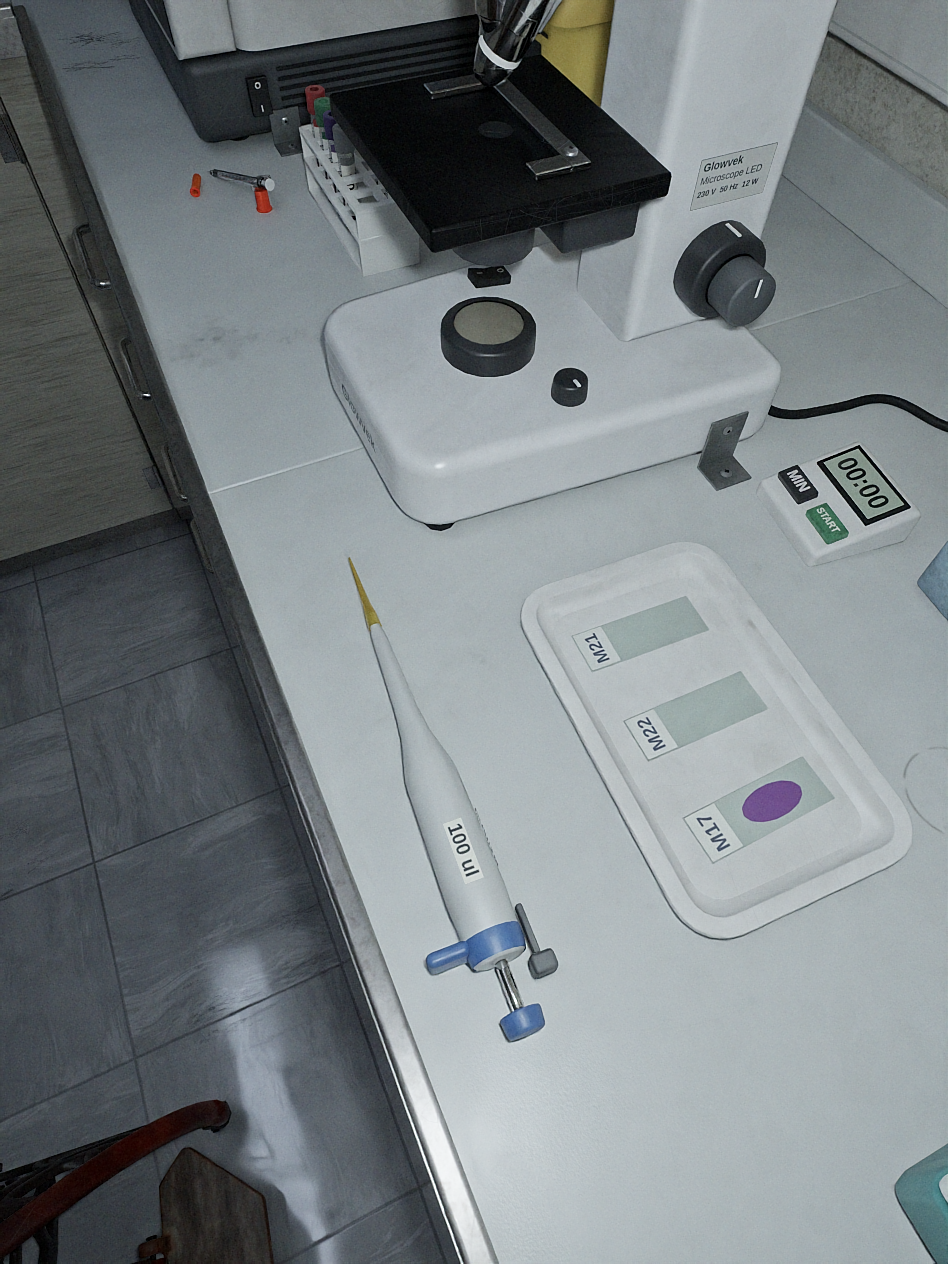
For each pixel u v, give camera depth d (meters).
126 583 1.602
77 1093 1.124
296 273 0.667
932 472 0.557
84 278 1.178
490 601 0.490
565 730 0.443
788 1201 0.329
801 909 0.393
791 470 0.524
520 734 0.442
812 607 0.492
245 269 0.669
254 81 0.726
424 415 0.488
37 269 1.142
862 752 0.424
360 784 0.424
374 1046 1.163
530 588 0.496
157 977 1.208
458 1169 0.322
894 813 0.406
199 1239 0.974
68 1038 1.161
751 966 0.378
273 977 1.211
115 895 1.272
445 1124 0.331
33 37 0.864
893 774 0.433
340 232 0.694
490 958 0.354
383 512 0.527
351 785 0.424
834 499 0.513
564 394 0.486
